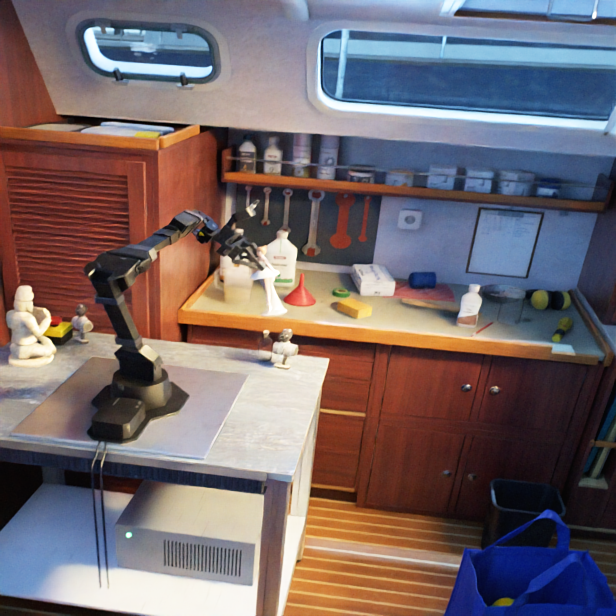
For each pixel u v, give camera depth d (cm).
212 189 247.3
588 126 205.7
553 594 201.8
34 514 213.8
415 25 183.5
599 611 174.5
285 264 253.7
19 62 202.3
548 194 242.0
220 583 191.7
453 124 210.3
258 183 247.5
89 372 180.6
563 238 261.2
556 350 218.2
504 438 237.9
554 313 249.5
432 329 228.1
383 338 221.6
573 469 238.6
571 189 252.5
